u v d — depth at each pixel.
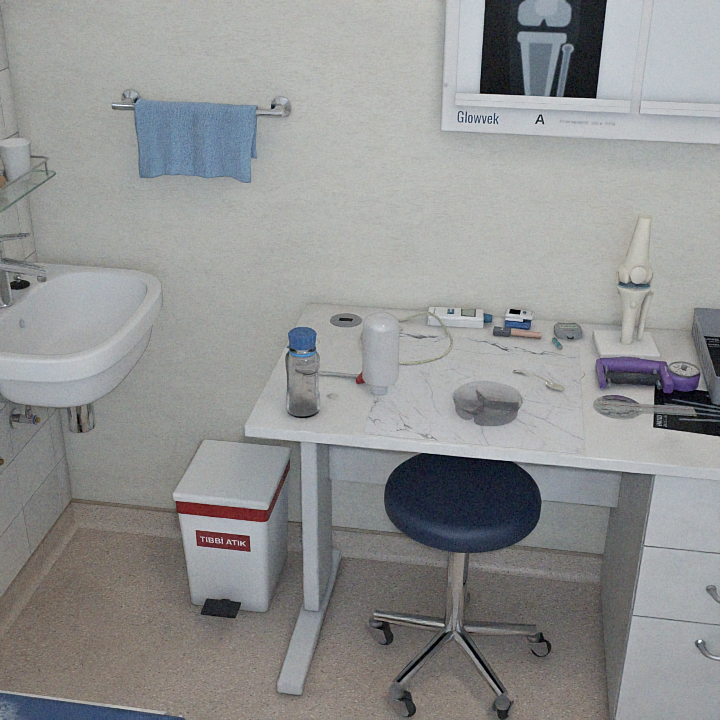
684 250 2.303
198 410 2.712
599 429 1.983
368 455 2.495
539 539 2.719
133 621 2.588
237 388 2.661
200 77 2.306
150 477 2.838
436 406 2.055
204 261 2.512
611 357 2.239
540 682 2.411
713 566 1.979
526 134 2.185
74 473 2.876
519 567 2.766
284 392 2.105
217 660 2.468
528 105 2.141
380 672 2.436
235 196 2.422
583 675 2.432
